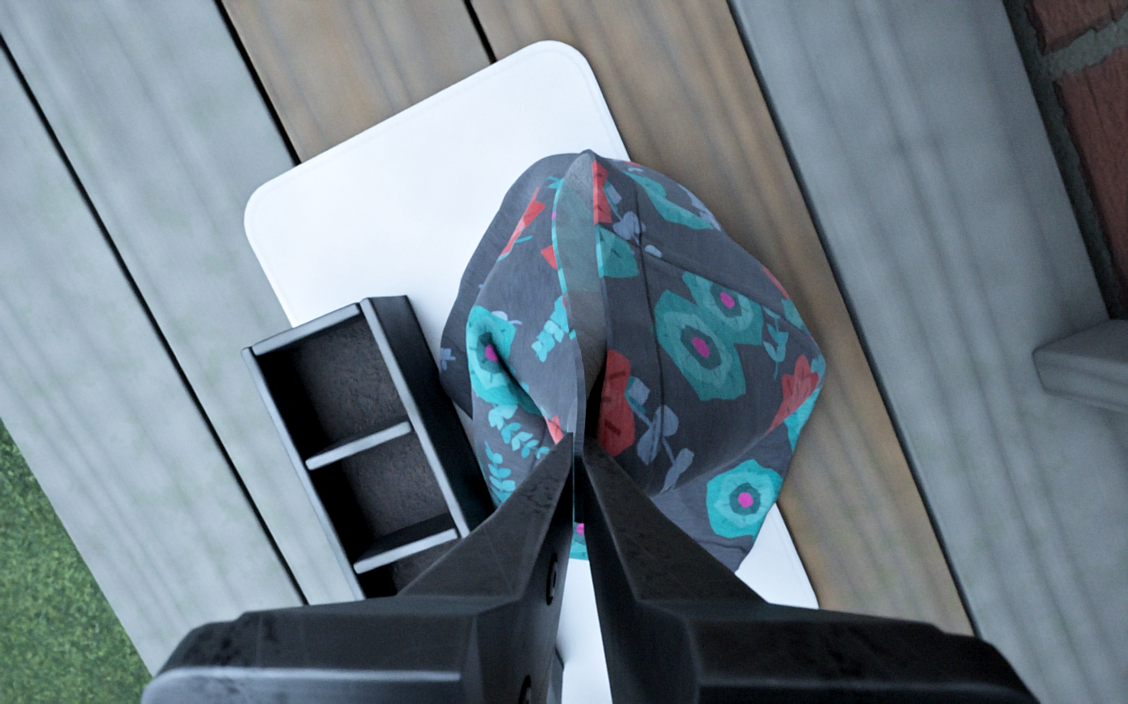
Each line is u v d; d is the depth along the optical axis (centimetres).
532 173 26.1
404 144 27.0
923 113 25.8
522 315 22.9
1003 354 27.2
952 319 27.1
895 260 26.8
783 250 27.1
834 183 26.5
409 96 27.0
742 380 18.0
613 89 26.4
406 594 7.1
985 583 28.9
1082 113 25.5
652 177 24.9
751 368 18.8
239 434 30.1
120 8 27.2
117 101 27.9
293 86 27.3
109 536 31.5
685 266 19.7
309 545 30.8
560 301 22.0
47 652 131.6
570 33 26.2
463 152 26.9
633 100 26.5
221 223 28.5
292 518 30.6
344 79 27.1
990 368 27.3
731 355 18.2
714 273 20.5
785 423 27.5
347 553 25.0
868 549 29.0
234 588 31.5
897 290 27.0
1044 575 28.6
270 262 28.2
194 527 31.1
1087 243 28.1
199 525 31.0
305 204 27.7
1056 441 27.6
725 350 18.2
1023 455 27.8
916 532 28.7
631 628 7.3
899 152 26.1
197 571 31.5
